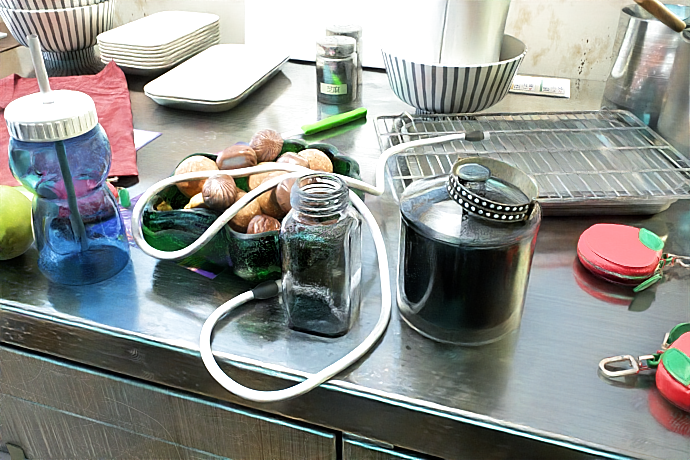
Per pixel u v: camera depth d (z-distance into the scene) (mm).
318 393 448
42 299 522
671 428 408
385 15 1007
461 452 432
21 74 1019
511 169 466
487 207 422
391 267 561
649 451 392
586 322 497
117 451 594
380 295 526
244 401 479
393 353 467
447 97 783
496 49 803
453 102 788
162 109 887
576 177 707
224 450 539
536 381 443
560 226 620
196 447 550
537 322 497
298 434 497
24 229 549
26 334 526
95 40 1066
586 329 490
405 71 785
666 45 829
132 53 977
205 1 1152
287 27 1062
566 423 411
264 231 519
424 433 434
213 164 593
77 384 560
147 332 487
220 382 448
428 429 431
